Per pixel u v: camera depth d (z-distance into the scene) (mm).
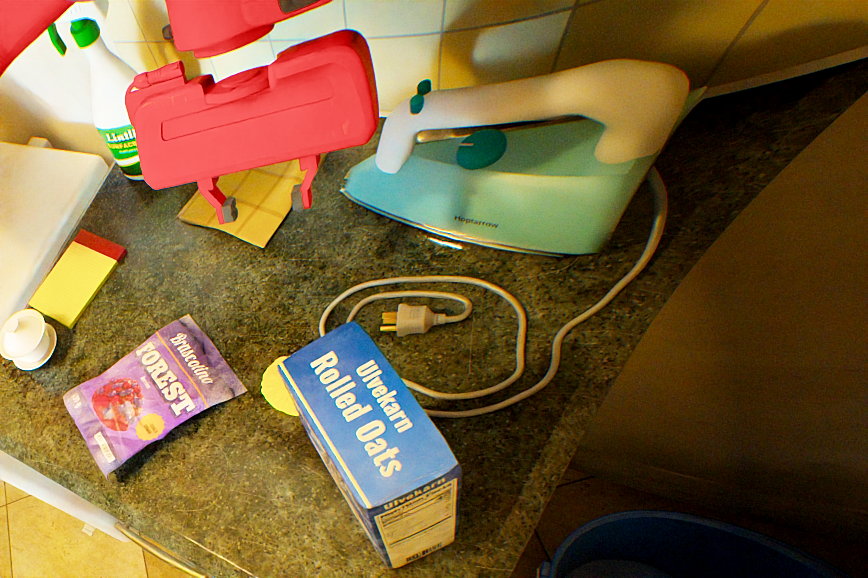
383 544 483
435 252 661
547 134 570
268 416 687
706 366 883
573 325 570
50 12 544
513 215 586
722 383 902
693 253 564
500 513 550
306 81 456
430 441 398
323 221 740
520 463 556
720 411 957
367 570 585
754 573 1032
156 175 550
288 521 636
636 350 908
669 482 1175
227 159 518
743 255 722
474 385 597
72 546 1840
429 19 623
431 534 503
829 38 563
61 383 850
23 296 1062
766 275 737
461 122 558
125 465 754
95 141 1175
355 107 455
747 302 773
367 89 444
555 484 548
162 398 718
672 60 584
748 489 1116
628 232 582
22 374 892
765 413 930
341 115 464
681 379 924
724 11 556
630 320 560
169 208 866
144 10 801
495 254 630
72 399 766
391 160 633
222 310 765
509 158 578
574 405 554
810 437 950
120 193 924
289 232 758
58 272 917
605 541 1139
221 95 473
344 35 446
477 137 593
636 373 953
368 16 650
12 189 1153
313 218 748
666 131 519
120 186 929
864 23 556
